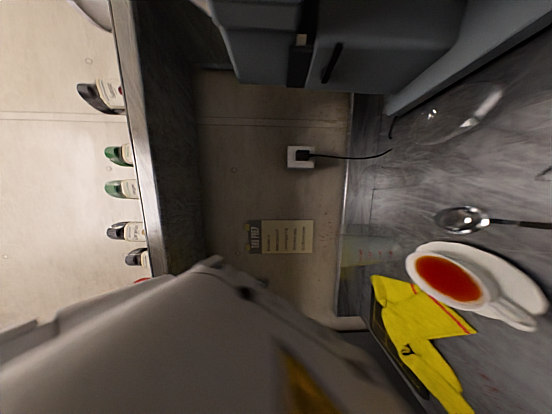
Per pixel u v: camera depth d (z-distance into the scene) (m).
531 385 0.167
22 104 0.384
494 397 0.195
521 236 0.174
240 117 0.413
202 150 0.423
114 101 0.260
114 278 0.476
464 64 0.200
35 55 0.367
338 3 0.195
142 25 0.246
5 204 0.423
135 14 0.206
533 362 0.166
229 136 0.420
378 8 0.197
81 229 0.445
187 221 0.370
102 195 0.431
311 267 0.502
